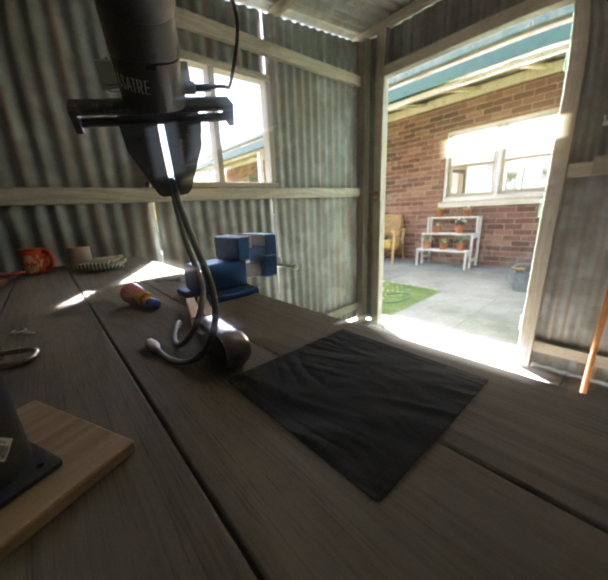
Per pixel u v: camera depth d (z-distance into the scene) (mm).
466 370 310
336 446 219
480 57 2756
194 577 145
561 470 191
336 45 2152
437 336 2427
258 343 405
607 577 131
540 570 140
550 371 1848
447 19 1870
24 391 318
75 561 155
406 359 336
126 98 263
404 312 3011
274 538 160
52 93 1233
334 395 279
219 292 604
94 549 160
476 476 190
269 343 402
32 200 1221
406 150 5512
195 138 313
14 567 152
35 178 1252
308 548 155
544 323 1841
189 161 328
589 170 1520
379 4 1922
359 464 203
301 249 2289
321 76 2121
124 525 172
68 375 346
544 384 279
